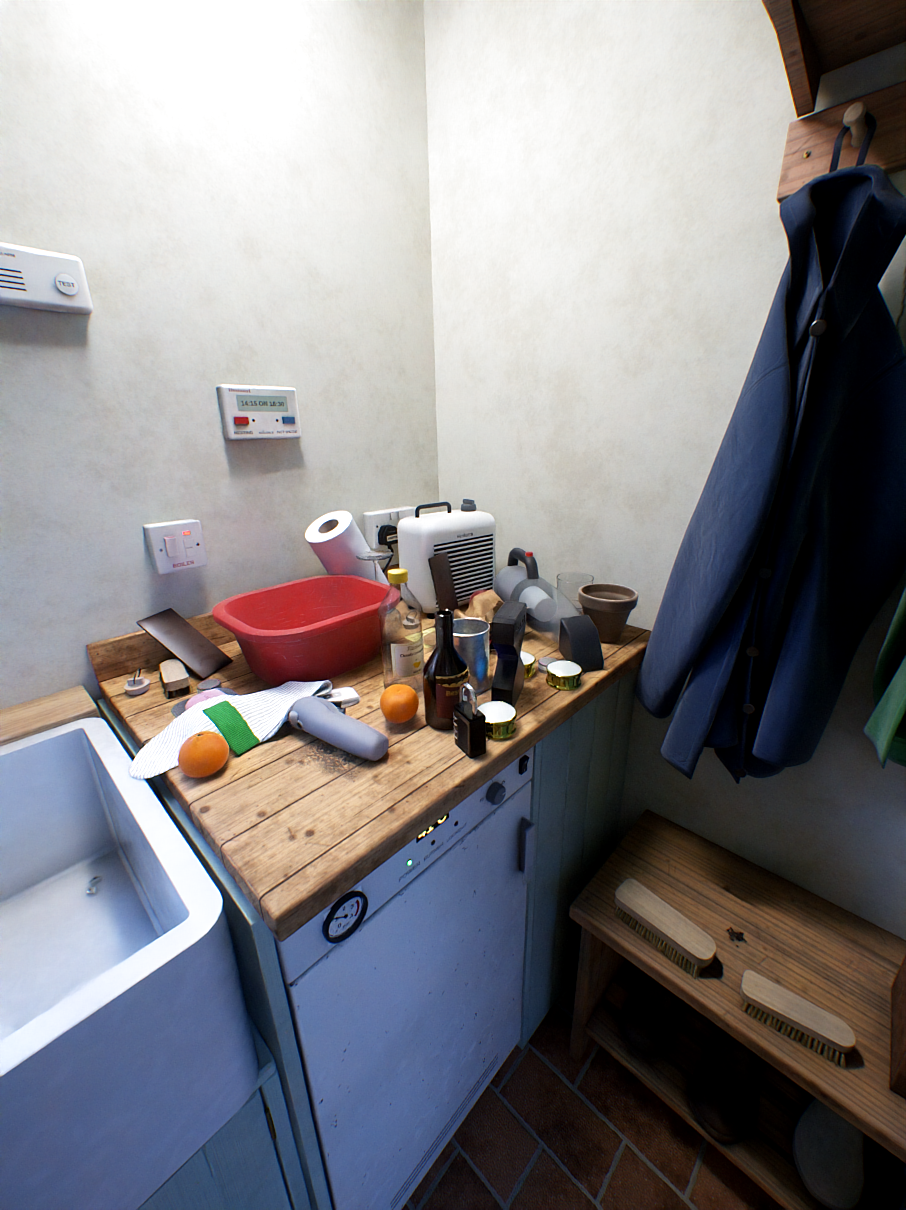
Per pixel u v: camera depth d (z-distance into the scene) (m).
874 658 0.782
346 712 0.750
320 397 1.045
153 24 0.723
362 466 1.161
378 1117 0.713
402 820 0.541
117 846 0.812
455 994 0.800
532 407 1.088
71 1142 0.388
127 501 0.835
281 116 0.872
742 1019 0.742
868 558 0.707
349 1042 0.621
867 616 0.741
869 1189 0.806
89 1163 0.404
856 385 0.645
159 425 0.844
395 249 1.094
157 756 0.650
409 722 0.722
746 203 0.742
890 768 0.806
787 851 0.959
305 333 0.991
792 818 0.936
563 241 0.945
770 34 0.677
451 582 1.071
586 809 1.044
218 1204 0.555
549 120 0.905
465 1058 0.884
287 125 0.882
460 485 1.298
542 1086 1.032
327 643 0.811
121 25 0.699
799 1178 0.819
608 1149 0.940
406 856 0.620
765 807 0.966
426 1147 0.851
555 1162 0.925
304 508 1.077
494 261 1.057
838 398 0.639
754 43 0.690
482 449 1.216
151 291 0.794
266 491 1.006
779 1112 0.898
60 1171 0.387
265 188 0.879
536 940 1.003
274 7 0.827
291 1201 0.649
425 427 1.273
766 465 0.648
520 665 0.768
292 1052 0.549
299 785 0.597
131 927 0.680
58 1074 0.367
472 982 0.835
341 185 0.976
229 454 0.938
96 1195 0.416
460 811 0.687
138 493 0.844
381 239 1.064
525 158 0.953
